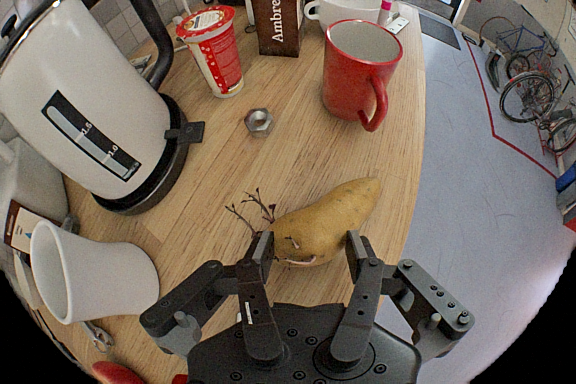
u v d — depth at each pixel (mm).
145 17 171
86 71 100
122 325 102
